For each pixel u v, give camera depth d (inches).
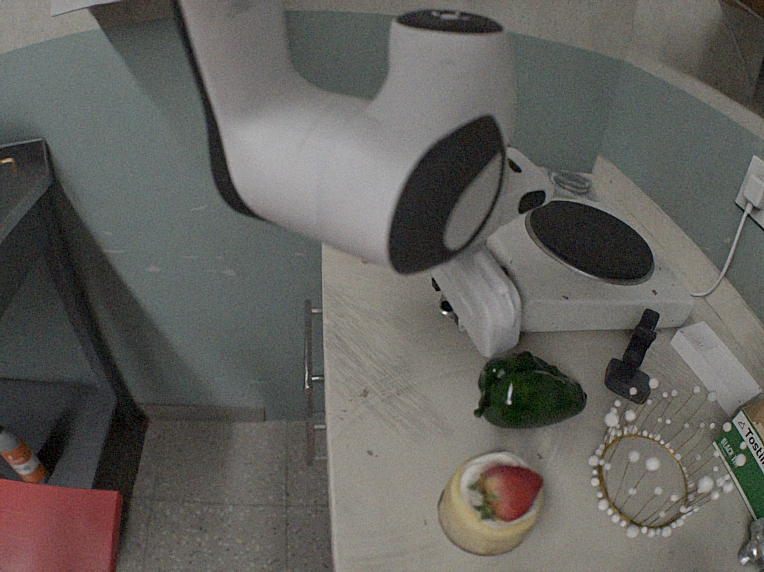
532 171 14.69
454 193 8.87
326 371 17.28
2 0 20.25
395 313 20.07
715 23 19.12
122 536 41.01
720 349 18.68
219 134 10.27
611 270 19.48
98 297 40.64
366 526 12.66
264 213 11.25
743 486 13.14
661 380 18.10
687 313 19.67
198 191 34.94
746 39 16.90
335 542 12.20
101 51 25.93
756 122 18.11
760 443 12.60
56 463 39.20
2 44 22.88
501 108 10.48
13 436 32.42
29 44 23.78
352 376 17.16
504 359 15.13
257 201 10.90
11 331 42.12
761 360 18.58
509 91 10.39
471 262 15.27
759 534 10.46
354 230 9.52
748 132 18.93
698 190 24.20
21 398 44.34
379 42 28.79
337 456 14.47
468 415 16.18
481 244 16.08
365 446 14.87
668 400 17.19
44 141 29.25
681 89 24.23
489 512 11.18
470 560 11.96
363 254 10.09
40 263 37.02
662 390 17.63
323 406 54.83
